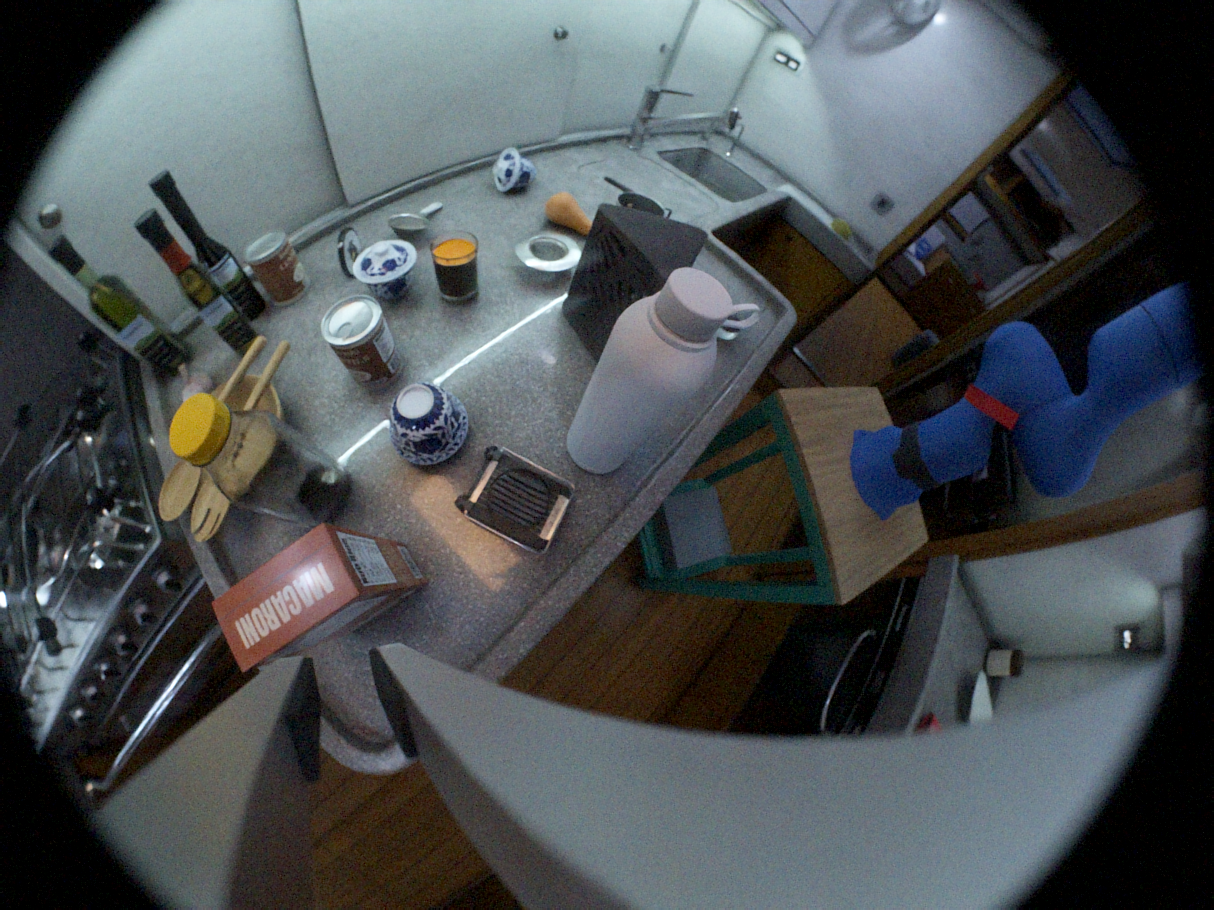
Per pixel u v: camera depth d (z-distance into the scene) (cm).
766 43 67.9
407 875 65.2
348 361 33.6
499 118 53.9
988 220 164.3
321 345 40.6
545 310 50.9
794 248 110.4
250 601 15.0
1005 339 23.5
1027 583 40.5
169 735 32.0
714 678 108.0
